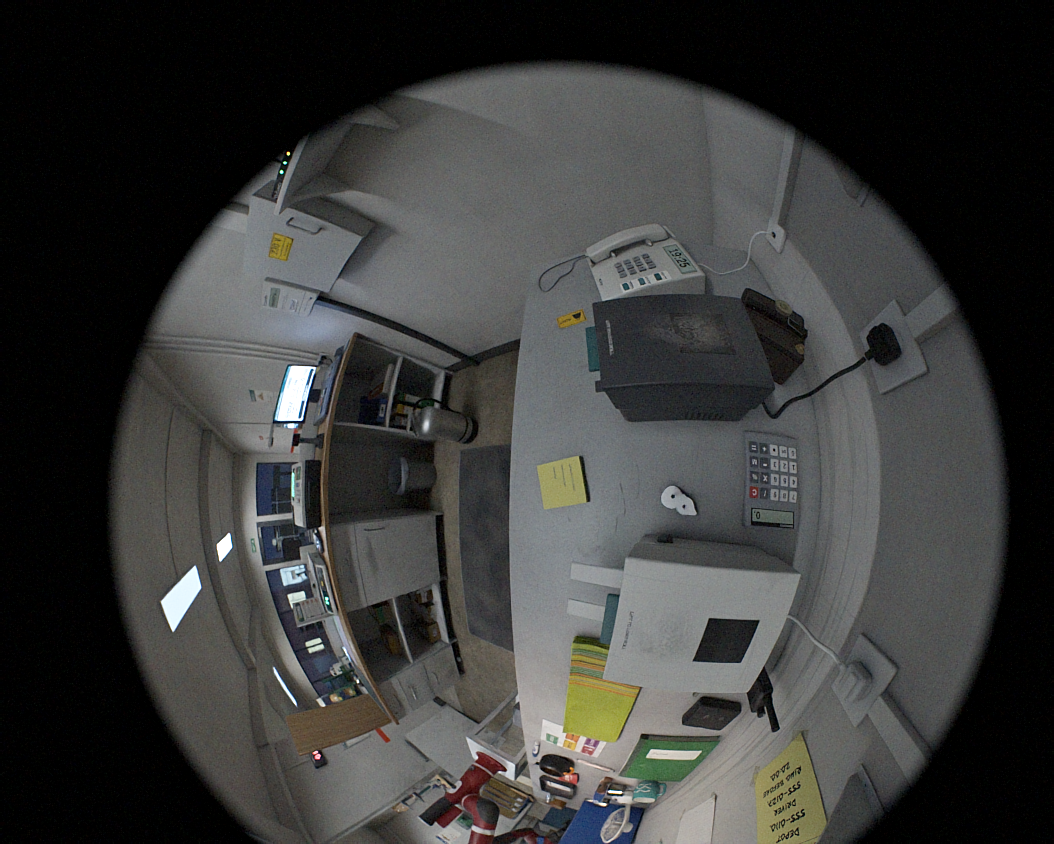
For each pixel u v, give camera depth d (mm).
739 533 292
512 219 310
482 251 451
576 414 389
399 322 773
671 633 209
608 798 408
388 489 1632
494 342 1183
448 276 553
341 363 719
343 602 858
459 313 841
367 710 921
